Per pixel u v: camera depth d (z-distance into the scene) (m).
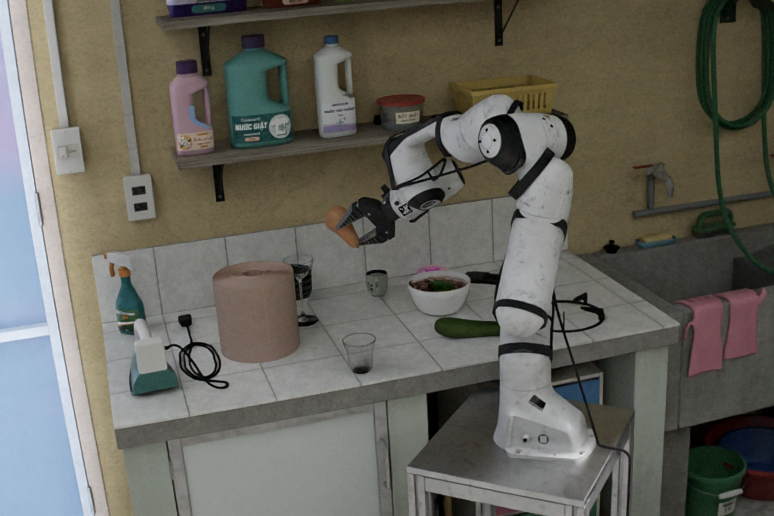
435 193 2.392
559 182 2.015
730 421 3.433
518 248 2.070
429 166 2.403
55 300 2.798
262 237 2.906
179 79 2.585
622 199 3.213
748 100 3.240
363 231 2.987
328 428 2.455
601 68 3.060
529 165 2.037
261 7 2.676
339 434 2.468
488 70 2.961
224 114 2.785
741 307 2.768
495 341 2.575
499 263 3.119
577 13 2.987
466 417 2.366
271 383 2.424
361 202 2.530
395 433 2.501
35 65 2.606
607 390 2.820
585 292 2.752
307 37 2.786
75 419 2.932
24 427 2.916
